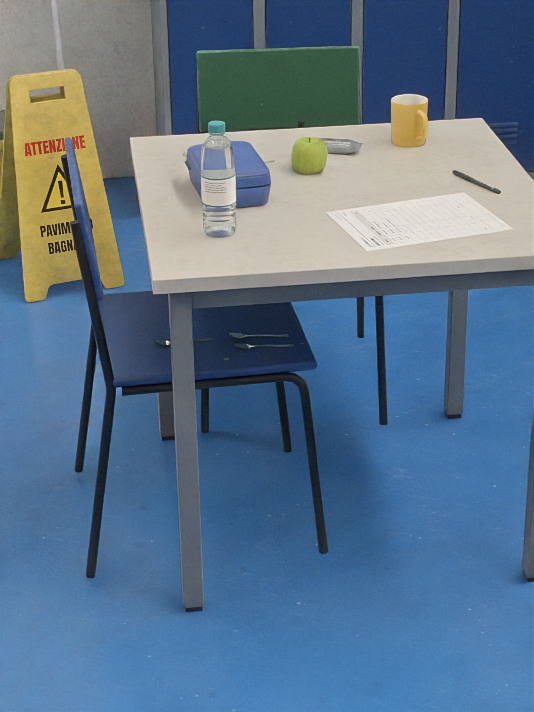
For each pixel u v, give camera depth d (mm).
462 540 3311
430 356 4098
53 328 4292
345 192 3109
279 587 3167
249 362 3072
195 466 2945
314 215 2999
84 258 2903
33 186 4396
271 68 3800
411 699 2843
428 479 3538
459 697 2845
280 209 3031
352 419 3797
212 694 2865
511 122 4923
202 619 3073
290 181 3172
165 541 3326
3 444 3715
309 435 3135
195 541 3019
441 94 4853
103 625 3061
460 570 3210
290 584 3176
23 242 4411
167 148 3371
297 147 3191
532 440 3045
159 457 3647
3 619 3084
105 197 4477
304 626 3047
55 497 3495
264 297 2816
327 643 2997
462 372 3734
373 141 3390
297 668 2929
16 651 2991
